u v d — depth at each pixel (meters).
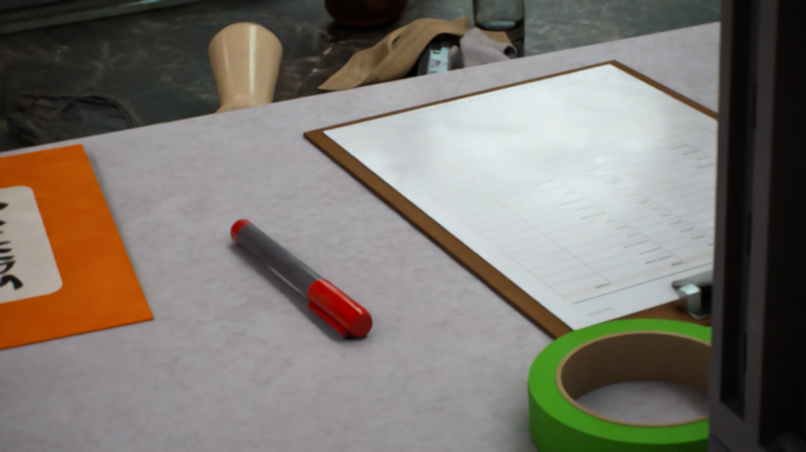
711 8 1.972
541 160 0.994
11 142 1.716
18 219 0.957
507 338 0.813
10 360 0.820
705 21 1.932
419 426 0.746
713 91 1.088
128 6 2.071
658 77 1.116
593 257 0.877
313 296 0.842
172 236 0.937
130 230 0.947
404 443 0.735
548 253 0.884
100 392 0.788
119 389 0.790
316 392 0.777
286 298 0.863
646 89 1.087
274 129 1.071
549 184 0.962
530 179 0.970
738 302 0.506
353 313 0.814
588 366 0.758
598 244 0.890
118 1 2.069
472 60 1.714
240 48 1.653
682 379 0.764
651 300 0.831
